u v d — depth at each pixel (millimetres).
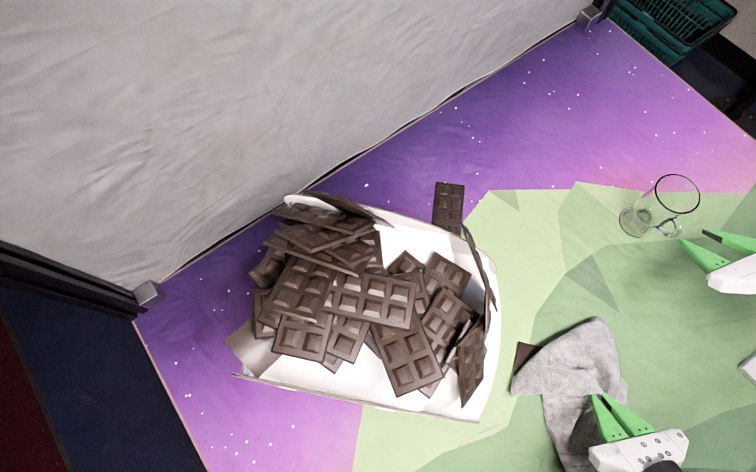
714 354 784
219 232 854
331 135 824
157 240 746
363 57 690
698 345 790
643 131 950
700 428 742
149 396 1514
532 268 846
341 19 598
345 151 905
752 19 1778
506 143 945
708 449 731
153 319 824
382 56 716
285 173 821
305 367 559
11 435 1471
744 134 943
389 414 759
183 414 764
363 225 548
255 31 527
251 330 533
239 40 521
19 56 392
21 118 437
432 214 888
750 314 808
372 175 923
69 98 452
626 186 904
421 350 514
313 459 736
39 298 1643
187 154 622
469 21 797
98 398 1514
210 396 774
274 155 753
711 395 760
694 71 1959
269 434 751
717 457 726
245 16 501
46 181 513
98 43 423
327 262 515
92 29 410
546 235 869
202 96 554
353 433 750
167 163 614
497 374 779
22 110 432
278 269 544
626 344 793
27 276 557
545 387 724
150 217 686
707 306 815
